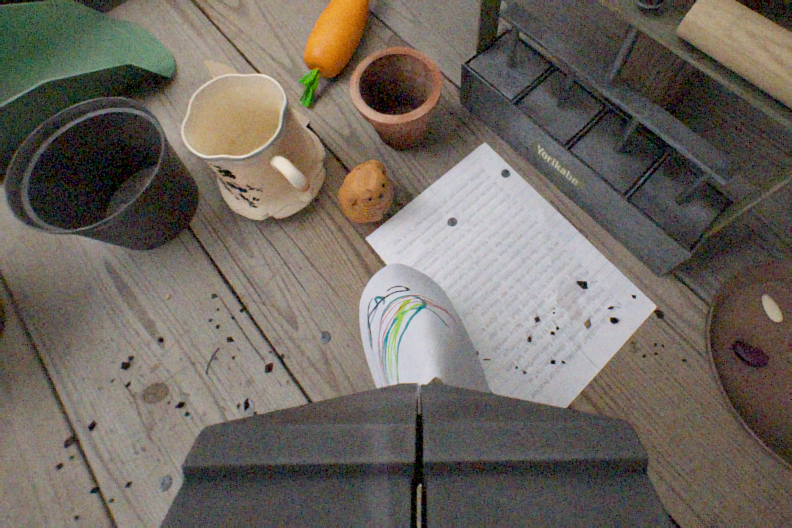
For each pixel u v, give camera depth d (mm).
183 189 352
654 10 241
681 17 239
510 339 327
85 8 443
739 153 366
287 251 361
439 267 352
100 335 335
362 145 403
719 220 292
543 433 55
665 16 239
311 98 417
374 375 247
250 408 310
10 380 323
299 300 343
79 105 332
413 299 216
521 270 350
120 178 384
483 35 363
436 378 317
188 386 318
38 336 336
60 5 427
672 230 307
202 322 337
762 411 300
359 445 53
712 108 360
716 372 295
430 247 360
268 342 335
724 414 303
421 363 143
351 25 420
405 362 164
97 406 314
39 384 321
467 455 52
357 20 425
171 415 310
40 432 308
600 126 344
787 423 297
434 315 193
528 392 312
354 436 54
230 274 353
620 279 345
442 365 145
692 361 318
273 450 52
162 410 312
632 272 347
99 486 297
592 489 50
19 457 302
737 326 324
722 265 348
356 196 326
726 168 267
